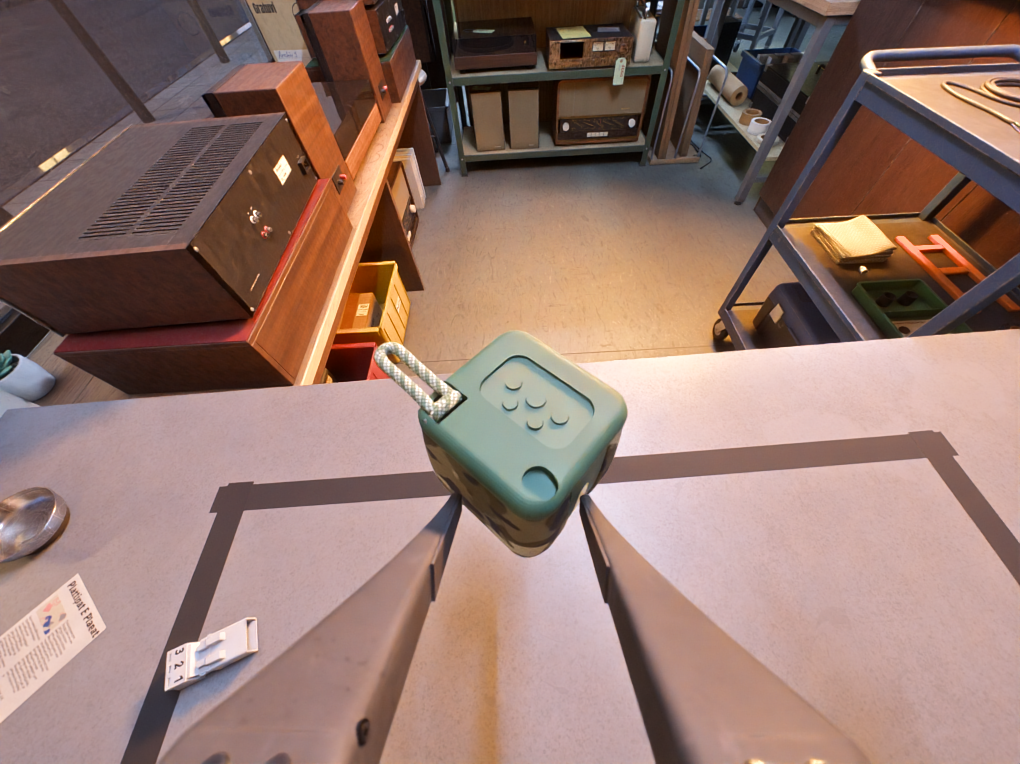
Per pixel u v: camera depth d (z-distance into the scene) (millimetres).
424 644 348
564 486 130
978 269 913
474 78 1848
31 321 744
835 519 397
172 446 479
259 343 584
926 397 477
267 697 68
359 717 66
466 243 1873
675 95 1950
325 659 77
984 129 605
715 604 357
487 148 2171
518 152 2164
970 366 502
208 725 63
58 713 328
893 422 459
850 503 406
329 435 480
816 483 420
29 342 739
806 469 430
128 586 386
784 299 1116
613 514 409
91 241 476
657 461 442
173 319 557
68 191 557
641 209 1986
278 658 77
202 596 378
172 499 438
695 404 485
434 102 2600
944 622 341
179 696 332
